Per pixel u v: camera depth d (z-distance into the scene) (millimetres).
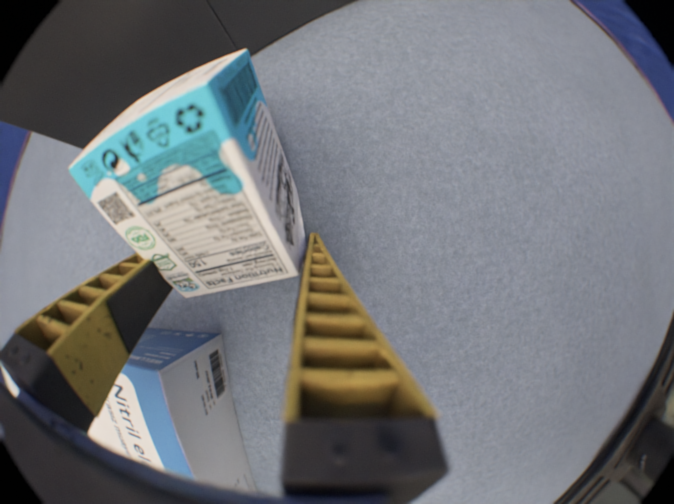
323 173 157
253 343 162
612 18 99
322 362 65
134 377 96
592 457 150
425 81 152
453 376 156
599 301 148
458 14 147
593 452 150
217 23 108
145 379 96
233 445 149
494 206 152
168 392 99
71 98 73
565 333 151
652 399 118
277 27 141
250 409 164
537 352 153
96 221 167
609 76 137
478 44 148
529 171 150
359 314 76
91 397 50
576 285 150
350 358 65
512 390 154
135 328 80
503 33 145
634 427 120
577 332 150
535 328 152
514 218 151
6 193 173
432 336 156
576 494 134
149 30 80
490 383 155
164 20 81
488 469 157
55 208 172
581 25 135
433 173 154
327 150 156
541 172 149
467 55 149
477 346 155
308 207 158
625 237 145
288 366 161
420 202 155
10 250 184
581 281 149
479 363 155
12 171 172
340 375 54
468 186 153
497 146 150
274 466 165
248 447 165
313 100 156
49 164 172
